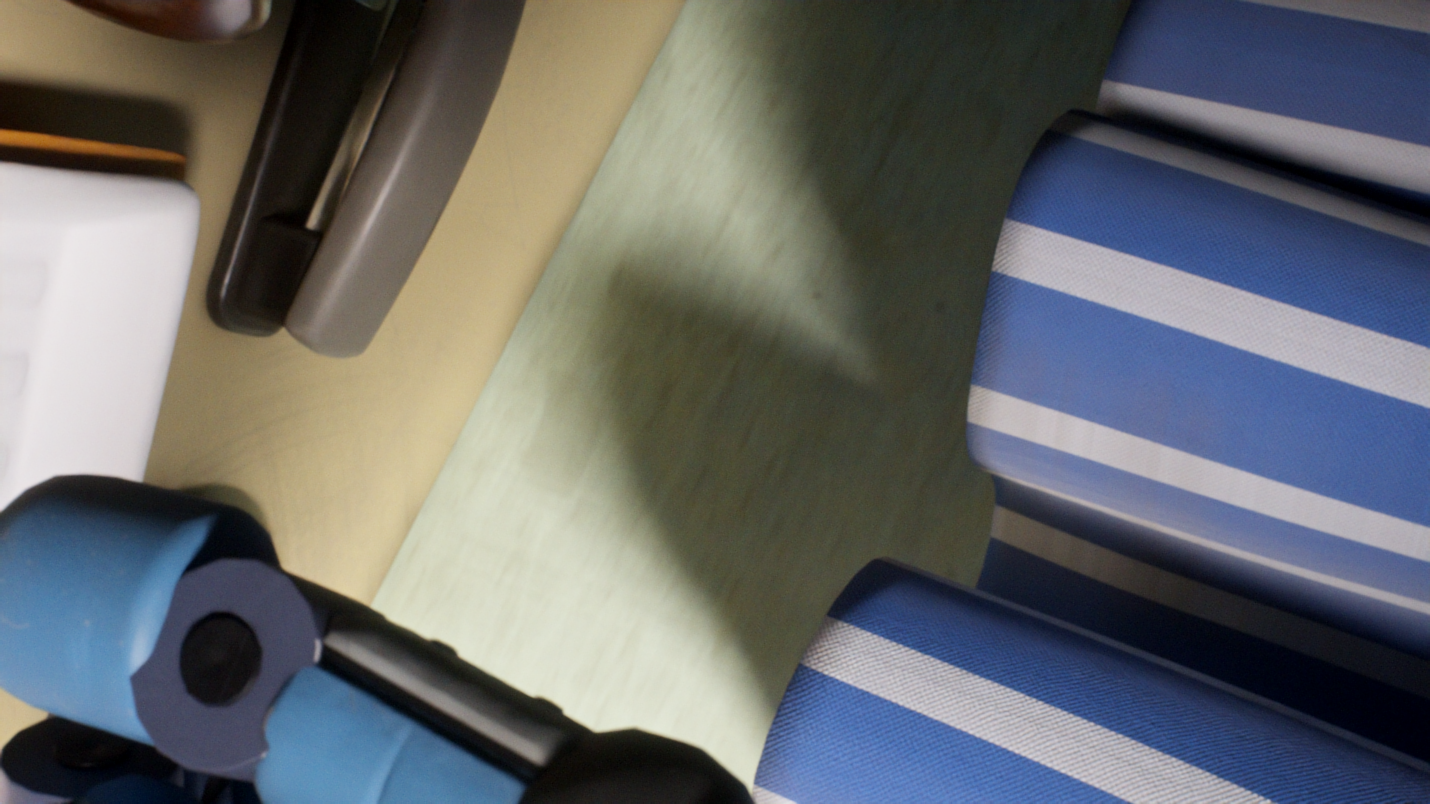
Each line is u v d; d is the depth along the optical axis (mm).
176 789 134
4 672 128
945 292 690
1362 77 511
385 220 542
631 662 661
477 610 686
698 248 726
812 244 713
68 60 483
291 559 639
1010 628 449
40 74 476
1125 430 485
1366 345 446
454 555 698
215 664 121
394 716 116
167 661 123
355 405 647
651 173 747
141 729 126
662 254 729
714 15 772
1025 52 724
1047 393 492
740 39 763
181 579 124
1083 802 414
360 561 678
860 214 713
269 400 602
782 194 726
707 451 688
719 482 682
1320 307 450
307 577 651
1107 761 418
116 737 138
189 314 555
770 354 698
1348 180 510
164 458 564
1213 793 411
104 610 124
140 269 469
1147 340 471
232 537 129
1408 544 463
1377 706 543
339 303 545
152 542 125
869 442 673
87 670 124
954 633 445
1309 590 526
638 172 749
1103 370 480
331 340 550
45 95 480
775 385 692
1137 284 470
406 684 118
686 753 115
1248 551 506
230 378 581
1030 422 500
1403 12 519
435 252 663
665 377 706
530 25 674
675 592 668
